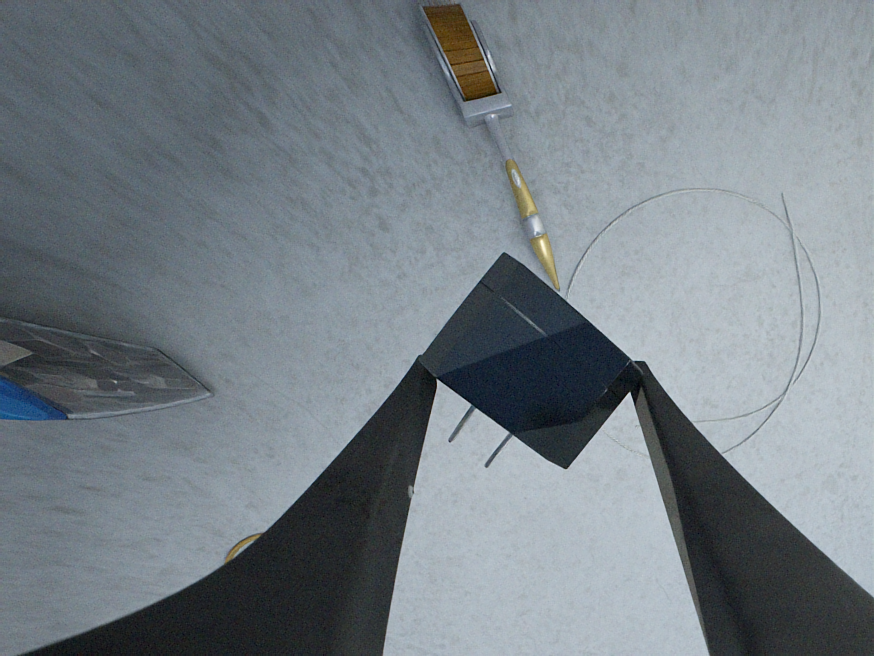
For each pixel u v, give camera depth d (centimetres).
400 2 30.2
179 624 5.8
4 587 38.2
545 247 35.4
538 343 11.2
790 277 43.3
